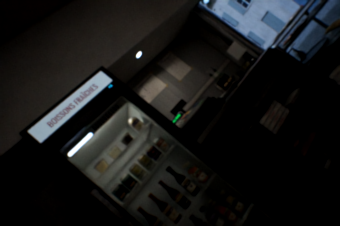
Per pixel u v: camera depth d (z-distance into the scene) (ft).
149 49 6.675
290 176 4.849
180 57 7.709
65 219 5.334
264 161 4.872
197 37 8.182
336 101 5.848
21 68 4.941
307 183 4.859
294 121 6.826
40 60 5.092
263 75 5.768
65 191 5.555
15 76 4.849
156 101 6.922
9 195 5.313
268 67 5.900
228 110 5.191
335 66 5.810
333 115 6.002
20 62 4.989
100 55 5.420
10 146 4.316
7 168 4.681
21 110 4.604
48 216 5.296
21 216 5.201
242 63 7.834
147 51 6.652
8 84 4.757
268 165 4.853
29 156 5.092
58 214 5.347
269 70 5.867
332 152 5.997
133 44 5.713
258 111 6.217
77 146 4.346
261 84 5.648
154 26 6.054
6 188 5.204
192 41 8.069
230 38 7.256
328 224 4.838
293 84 6.091
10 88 4.733
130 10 6.113
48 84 4.915
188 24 8.098
